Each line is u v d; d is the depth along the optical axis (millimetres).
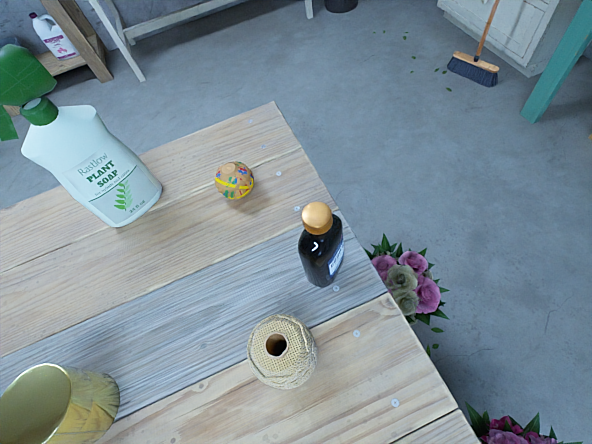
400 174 1608
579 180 1460
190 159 594
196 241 503
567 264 1282
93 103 2258
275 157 569
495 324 1208
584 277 1249
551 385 1090
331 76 2061
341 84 2009
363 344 395
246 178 495
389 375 375
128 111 2159
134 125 2077
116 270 496
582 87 1734
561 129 1615
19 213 583
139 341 435
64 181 433
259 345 332
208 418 377
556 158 1534
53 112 383
